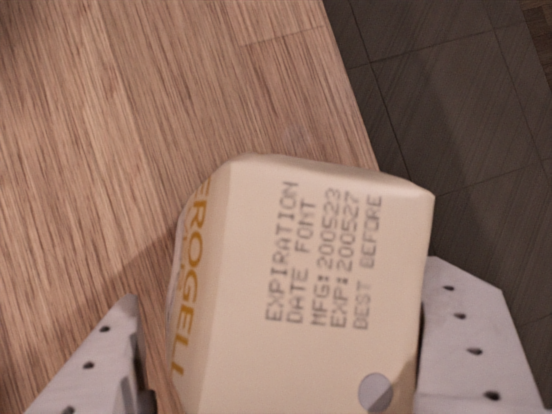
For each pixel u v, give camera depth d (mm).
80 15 177
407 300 82
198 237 83
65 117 172
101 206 171
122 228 172
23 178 168
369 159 191
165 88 180
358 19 1203
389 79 1199
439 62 1229
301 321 77
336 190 80
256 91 186
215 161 180
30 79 172
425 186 1185
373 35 1205
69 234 168
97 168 172
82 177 171
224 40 186
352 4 1204
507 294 1192
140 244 172
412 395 80
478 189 1209
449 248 1178
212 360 74
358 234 80
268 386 75
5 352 161
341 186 80
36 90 172
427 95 1213
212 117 182
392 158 1178
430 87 1217
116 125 175
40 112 171
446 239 1180
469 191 1204
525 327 1191
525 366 76
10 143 168
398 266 81
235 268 76
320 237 79
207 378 74
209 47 184
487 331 85
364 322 79
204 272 79
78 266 168
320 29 193
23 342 162
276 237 78
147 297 171
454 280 102
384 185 82
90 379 80
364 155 191
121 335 90
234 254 77
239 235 77
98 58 177
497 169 1225
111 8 179
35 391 161
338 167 88
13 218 166
